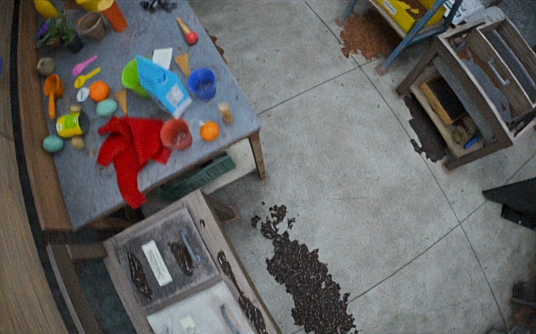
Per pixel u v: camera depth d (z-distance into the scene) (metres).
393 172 1.681
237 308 0.820
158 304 0.841
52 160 0.823
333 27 1.945
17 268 0.498
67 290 0.600
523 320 1.397
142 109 0.871
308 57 1.881
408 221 1.608
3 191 0.558
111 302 0.947
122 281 0.857
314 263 1.565
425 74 1.692
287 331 1.477
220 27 1.961
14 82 0.897
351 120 1.765
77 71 0.920
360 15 1.976
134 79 0.849
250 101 1.806
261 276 1.556
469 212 1.607
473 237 1.568
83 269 0.888
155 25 0.957
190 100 0.862
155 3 0.937
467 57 1.403
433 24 1.600
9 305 0.418
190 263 0.854
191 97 0.876
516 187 1.273
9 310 0.410
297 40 1.917
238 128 0.847
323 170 1.692
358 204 1.640
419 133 1.736
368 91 1.813
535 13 2.084
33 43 0.929
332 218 1.625
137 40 0.943
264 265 1.570
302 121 1.767
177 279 0.843
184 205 0.917
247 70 1.863
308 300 1.515
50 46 0.935
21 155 0.803
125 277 0.861
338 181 1.675
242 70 1.864
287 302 1.517
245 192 1.670
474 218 1.597
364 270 1.549
